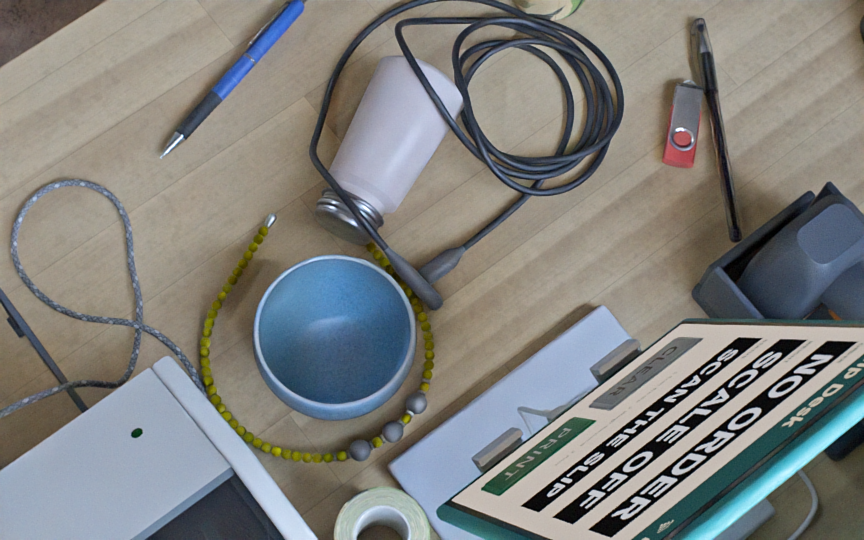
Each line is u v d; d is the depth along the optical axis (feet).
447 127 3.183
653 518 2.114
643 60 3.373
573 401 3.075
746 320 2.658
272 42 3.315
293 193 3.234
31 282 3.132
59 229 3.183
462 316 3.168
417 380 3.120
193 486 2.533
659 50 3.383
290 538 2.514
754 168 3.305
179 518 2.956
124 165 3.234
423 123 3.125
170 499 2.527
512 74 3.346
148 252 3.177
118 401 2.688
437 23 3.341
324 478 3.048
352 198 3.084
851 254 2.884
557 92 3.338
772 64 3.386
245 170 3.245
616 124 3.291
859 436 3.070
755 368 2.401
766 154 3.317
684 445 2.292
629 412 2.580
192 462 2.565
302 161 3.257
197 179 3.233
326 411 2.887
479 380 3.127
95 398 3.075
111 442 2.634
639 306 3.194
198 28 3.343
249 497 2.610
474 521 2.563
